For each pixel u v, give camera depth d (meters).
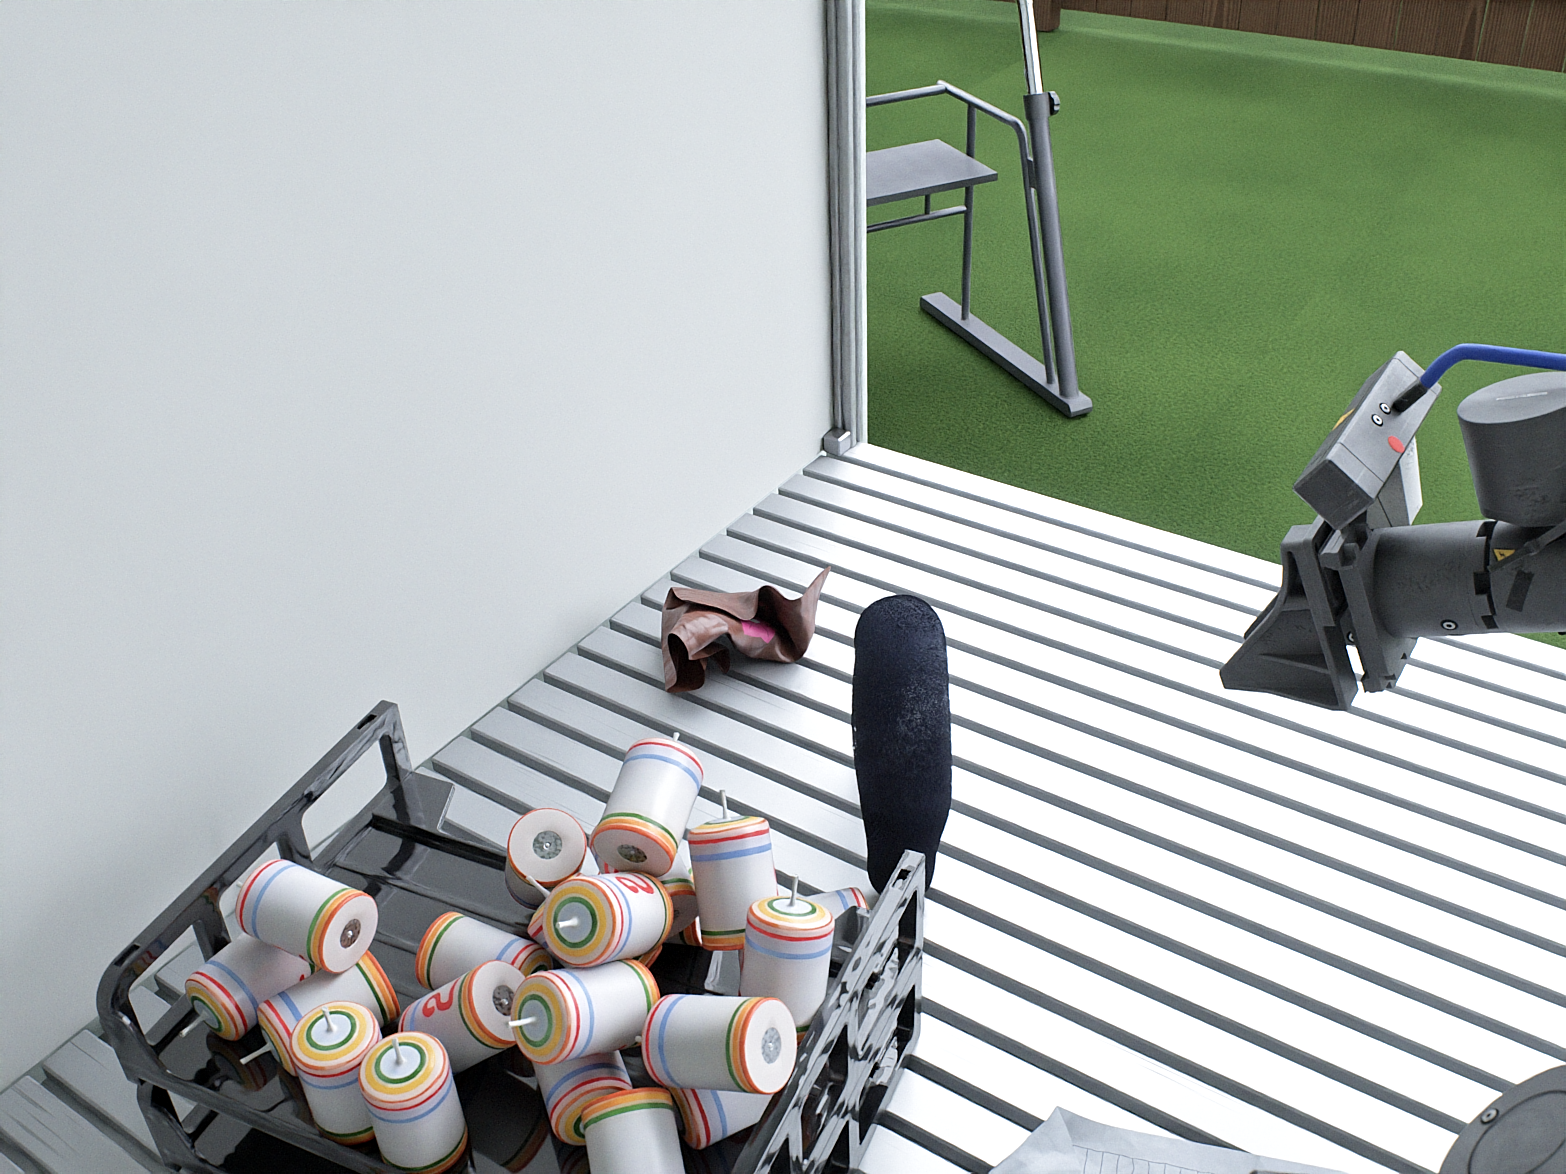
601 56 1.004
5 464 0.738
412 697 1.037
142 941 0.743
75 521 0.780
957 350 3.277
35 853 0.819
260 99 0.797
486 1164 0.703
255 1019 0.757
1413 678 1.106
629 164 1.060
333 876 0.860
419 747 1.058
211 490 0.846
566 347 1.062
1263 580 1.214
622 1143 0.651
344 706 0.984
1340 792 1.010
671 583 1.239
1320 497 0.718
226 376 0.832
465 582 1.047
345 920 0.736
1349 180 4.042
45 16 0.688
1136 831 0.991
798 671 1.138
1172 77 4.839
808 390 1.353
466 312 0.971
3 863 0.803
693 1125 0.683
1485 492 0.716
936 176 3.018
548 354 1.049
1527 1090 0.414
